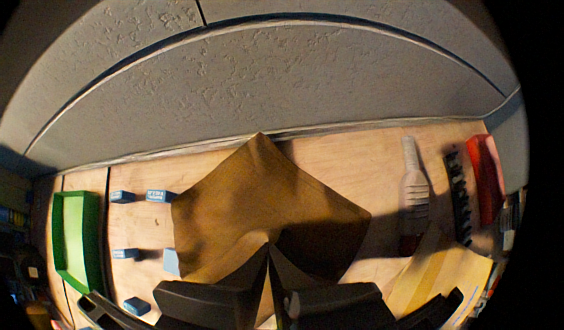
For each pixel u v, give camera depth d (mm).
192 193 158
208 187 159
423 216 103
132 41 67
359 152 169
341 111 162
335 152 173
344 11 62
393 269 108
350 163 166
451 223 100
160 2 51
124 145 183
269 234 110
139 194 185
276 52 95
